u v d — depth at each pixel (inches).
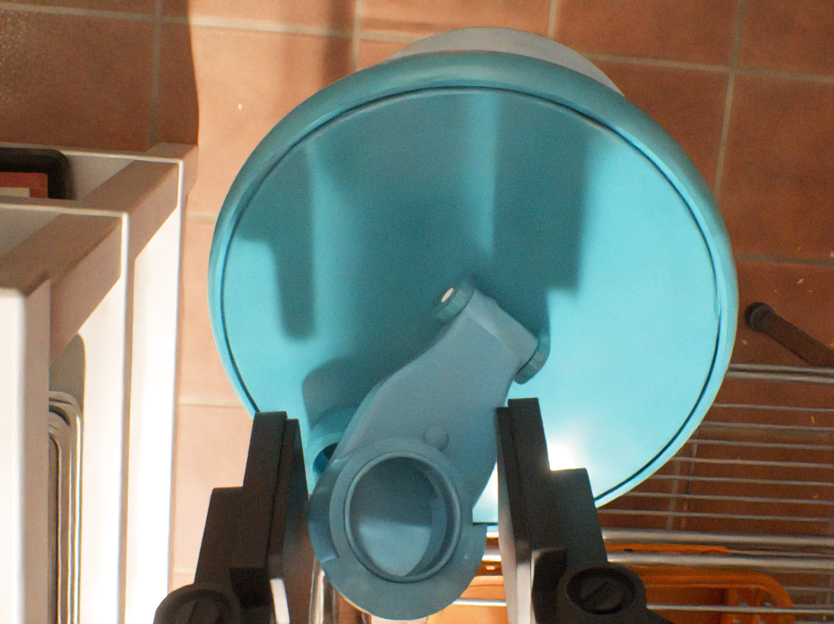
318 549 7.35
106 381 29.95
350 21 47.54
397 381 7.77
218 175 48.47
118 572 31.23
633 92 49.27
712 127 49.92
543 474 7.07
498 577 36.13
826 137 50.49
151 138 47.87
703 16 48.80
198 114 47.83
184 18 46.91
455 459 7.84
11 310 14.38
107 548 31.00
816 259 51.73
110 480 30.57
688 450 53.27
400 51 10.26
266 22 47.24
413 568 7.76
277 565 6.61
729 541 26.10
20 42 46.52
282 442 7.54
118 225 28.45
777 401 53.12
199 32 47.09
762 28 49.14
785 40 49.35
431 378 7.89
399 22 47.73
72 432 28.04
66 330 22.96
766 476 53.94
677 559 24.77
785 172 50.68
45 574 16.56
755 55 49.38
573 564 6.85
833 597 43.69
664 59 49.07
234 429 51.05
